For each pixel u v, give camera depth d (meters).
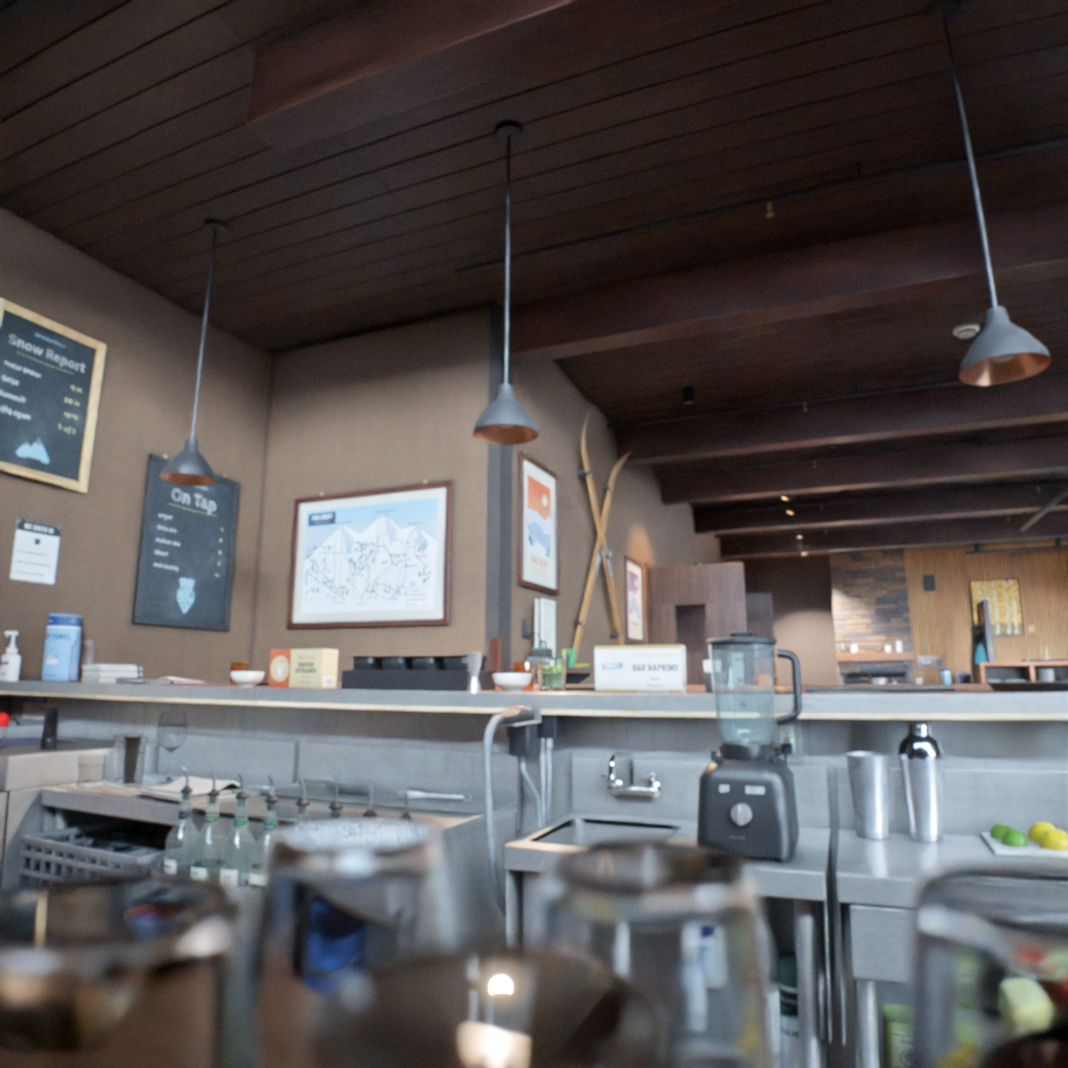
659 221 3.108
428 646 3.797
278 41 2.254
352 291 3.815
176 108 2.524
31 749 2.277
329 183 2.955
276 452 4.453
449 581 3.795
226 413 4.206
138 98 2.470
